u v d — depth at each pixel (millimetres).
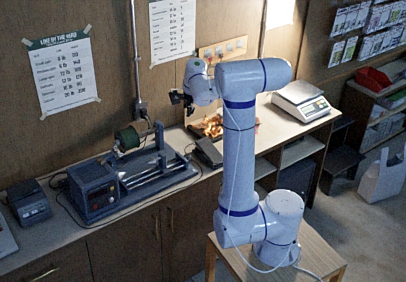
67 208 2050
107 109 2274
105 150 2406
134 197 2096
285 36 2863
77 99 2131
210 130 2557
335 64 3223
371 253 3052
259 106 2842
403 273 2928
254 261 1857
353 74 3656
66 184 2135
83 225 1971
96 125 2282
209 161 2314
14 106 1950
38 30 1846
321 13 2935
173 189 2183
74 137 2235
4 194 2107
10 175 2115
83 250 1991
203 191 2338
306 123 2706
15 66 1862
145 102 2348
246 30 2612
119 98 2286
